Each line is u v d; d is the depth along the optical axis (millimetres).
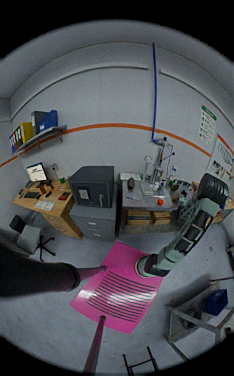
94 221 748
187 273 560
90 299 231
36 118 319
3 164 438
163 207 604
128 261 489
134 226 1174
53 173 1148
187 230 198
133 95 375
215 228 1004
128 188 795
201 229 162
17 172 857
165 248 294
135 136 753
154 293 252
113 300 240
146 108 479
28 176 1172
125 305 202
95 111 548
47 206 728
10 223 644
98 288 313
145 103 432
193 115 325
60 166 1061
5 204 601
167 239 1135
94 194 683
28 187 1032
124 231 1113
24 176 1088
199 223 172
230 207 462
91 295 259
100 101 453
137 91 325
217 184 112
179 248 216
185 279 491
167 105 376
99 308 176
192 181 1022
